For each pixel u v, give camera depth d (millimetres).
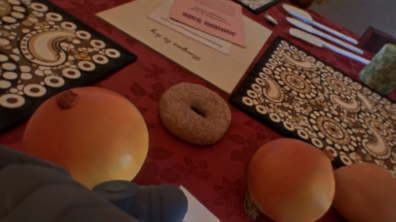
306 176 220
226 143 317
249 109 376
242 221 253
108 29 391
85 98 169
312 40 668
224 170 288
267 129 365
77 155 158
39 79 277
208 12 555
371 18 2106
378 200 258
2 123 230
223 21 551
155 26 439
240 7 648
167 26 453
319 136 392
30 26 328
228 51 472
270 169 230
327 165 236
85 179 163
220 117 311
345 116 464
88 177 163
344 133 424
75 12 390
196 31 479
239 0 686
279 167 226
